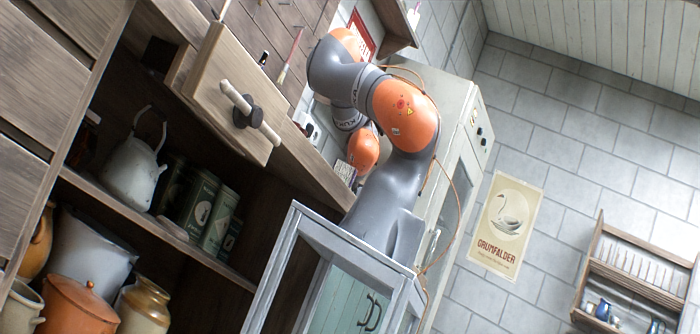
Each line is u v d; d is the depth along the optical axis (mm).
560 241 4067
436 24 3974
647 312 3689
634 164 4013
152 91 2080
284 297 2181
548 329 3917
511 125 4478
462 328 4158
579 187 4124
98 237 1649
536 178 4273
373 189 1821
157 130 2140
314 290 2073
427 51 3953
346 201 2094
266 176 2383
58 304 1418
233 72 1363
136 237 2169
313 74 2094
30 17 1059
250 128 1458
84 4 1128
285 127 1703
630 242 3846
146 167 1744
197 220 2013
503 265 4176
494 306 4114
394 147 1905
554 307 3946
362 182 2924
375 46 3372
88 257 1645
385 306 2675
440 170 3143
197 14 1330
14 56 1030
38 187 1132
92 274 1655
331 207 2216
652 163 3961
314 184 1995
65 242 1644
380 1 3162
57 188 1840
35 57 1066
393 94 1853
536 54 4572
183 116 2232
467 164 3376
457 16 4235
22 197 1107
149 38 1534
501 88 4606
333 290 2232
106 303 1551
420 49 3858
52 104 1119
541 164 4290
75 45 1241
